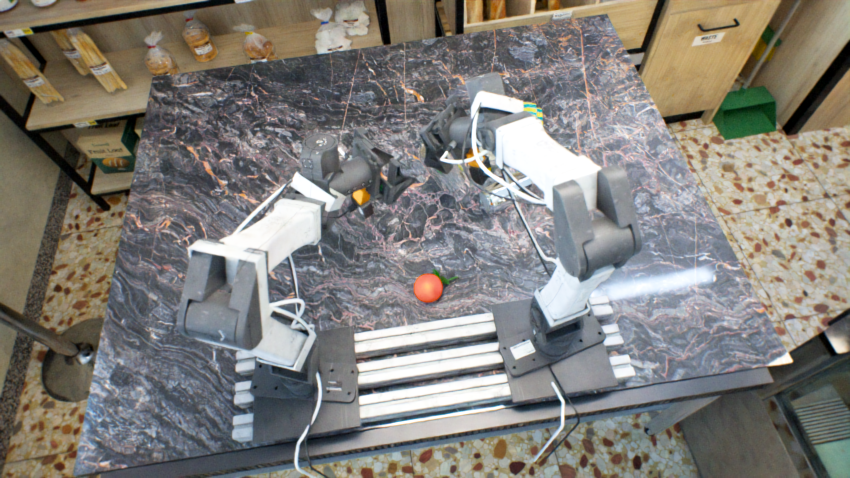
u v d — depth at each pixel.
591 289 0.758
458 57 1.512
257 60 1.814
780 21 2.179
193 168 1.345
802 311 1.832
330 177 0.854
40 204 2.098
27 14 1.514
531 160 0.732
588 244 0.645
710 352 1.018
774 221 2.030
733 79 2.083
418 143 1.347
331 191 0.877
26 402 1.817
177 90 1.506
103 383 1.055
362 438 0.973
